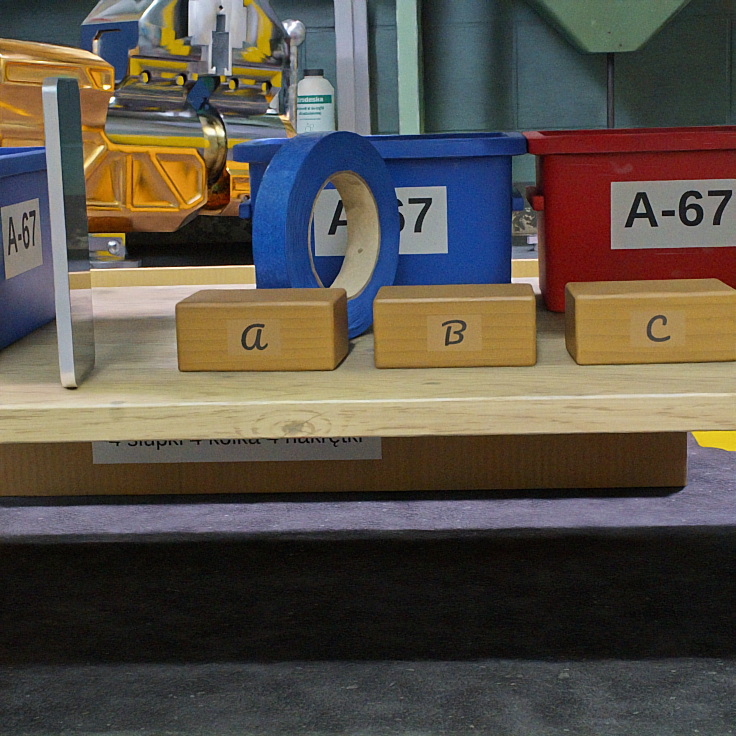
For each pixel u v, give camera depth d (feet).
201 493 4.704
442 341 2.893
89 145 8.600
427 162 3.509
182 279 6.308
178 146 9.045
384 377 2.832
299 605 3.652
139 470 4.701
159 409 2.657
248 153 3.499
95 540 4.240
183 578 3.883
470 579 3.808
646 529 4.190
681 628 3.423
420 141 3.470
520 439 4.623
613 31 10.989
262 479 4.685
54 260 2.743
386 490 4.672
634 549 4.013
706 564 3.871
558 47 12.306
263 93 9.612
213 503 4.589
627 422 2.619
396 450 4.649
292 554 4.058
